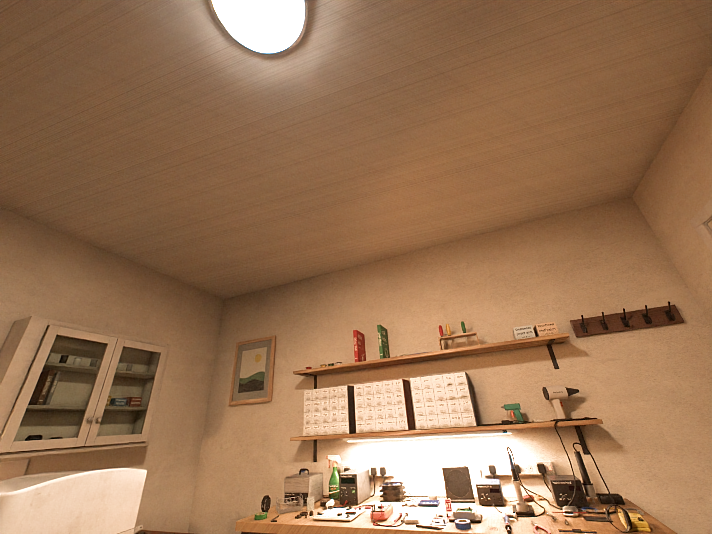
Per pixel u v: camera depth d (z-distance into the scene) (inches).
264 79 45.55
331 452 80.13
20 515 31.38
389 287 93.30
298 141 55.82
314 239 85.50
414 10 39.05
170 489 84.98
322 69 44.80
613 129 57.95
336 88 47.47
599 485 58.32
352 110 50.98
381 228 82.74
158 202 67.96
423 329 83.90
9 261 65.56
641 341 64.62
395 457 73.81
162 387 89.47
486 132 56.70
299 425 86.56
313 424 77.84
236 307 115.21
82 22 37.96
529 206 78.10
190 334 102.15
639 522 41.67
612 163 66.10
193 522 87.12
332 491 72.19
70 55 41.11
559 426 64.19
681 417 57.75
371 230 83.30
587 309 70.79
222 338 111.56
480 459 67.15
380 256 96.77
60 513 34.39
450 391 68.60
